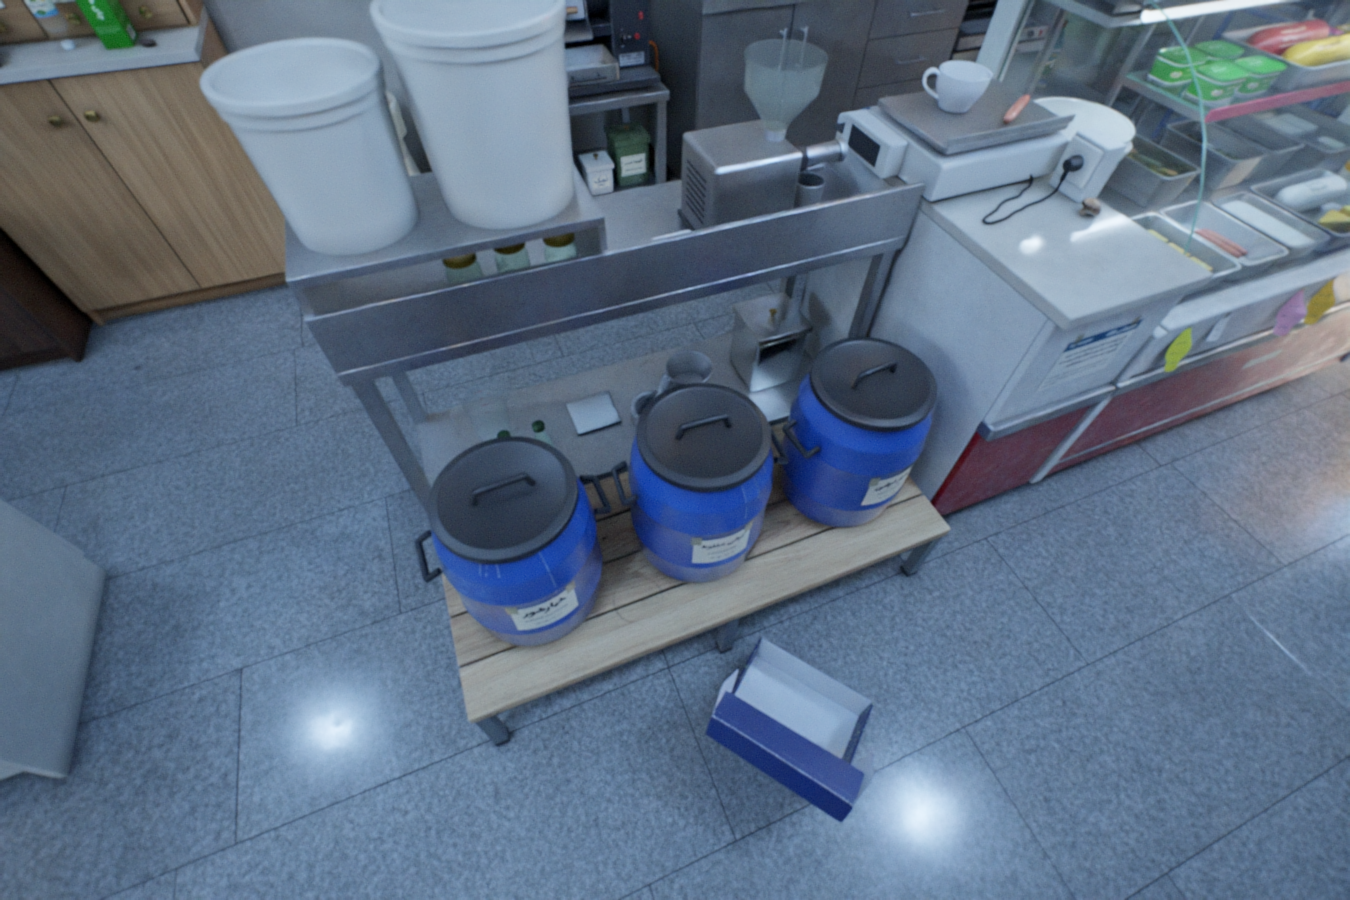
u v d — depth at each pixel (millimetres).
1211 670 1603
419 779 1414
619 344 2348
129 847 1322
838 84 2622
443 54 839
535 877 1302
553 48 913
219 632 1621
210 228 2239
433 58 845
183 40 1898
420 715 1500
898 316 1593
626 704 1525
